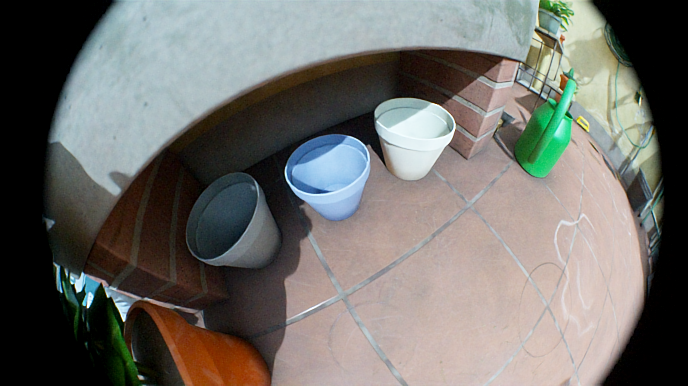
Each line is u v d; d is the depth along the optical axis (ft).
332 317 0.793
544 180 1.084
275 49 0.230
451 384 0.488
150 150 0.197
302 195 0.793
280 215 1.169
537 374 0.293
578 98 1.493
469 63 0.782
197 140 1.026
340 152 1.061
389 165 1.187
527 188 1.068
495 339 0.574
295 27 0.213
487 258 0.851
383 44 0.316
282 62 0.258
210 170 1.267
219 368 0.321
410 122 1.216
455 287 0.800
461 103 1.042
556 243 0.762
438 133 1.103
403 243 0.983
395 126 1.236
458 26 0.321
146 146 0.185
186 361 0.207
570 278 0.572
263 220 0.735
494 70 0.664
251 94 1.061
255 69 0.240
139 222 0.407
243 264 0.753
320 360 0.660
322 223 1.107
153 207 0.536
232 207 0.972
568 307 0.462
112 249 0.208
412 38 0.325
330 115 1.584
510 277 0.751
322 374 0.612
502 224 0.948
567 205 0.893
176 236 0.653
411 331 0.711
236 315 0.797
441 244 0.948
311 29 0.229
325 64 1.180
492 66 0.658
